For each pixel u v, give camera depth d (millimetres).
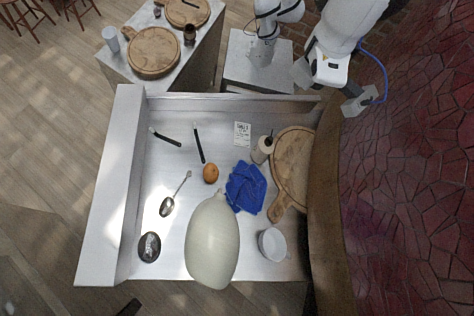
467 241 310
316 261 658
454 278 319
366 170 532
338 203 605
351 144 622
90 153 1764
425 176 385
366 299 473
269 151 790
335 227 595
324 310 604
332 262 584
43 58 2238
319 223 674
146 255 696
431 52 455
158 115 995
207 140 940
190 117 993
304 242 763
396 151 459
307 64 499
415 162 410
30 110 1944
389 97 533
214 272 577
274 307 1322
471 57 375
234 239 620
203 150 918
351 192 570
